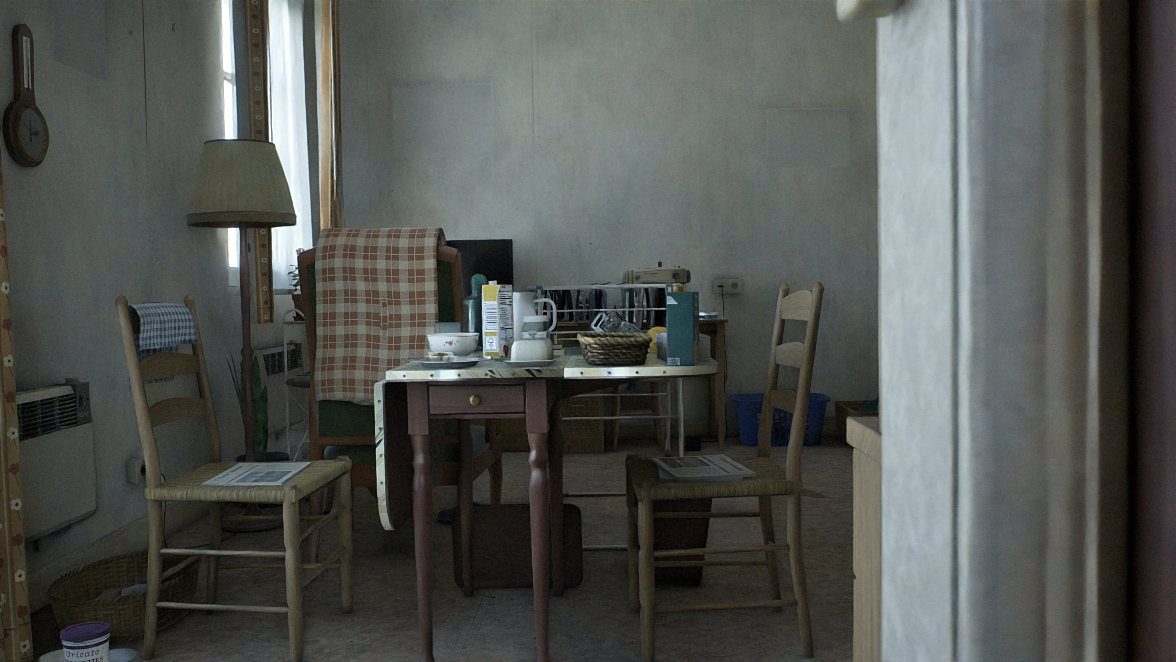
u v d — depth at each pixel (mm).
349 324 3107
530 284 6022
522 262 6017
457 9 5957
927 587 518
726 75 5947
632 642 2591
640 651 2526
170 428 3888
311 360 3284
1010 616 470
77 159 3227
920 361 524
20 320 2896
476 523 3051
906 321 548
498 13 5954
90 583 2926
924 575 522
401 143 5998
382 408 2240
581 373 2226
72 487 2984
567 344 5519
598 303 4026
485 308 2516
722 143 5965
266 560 3445
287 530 2435
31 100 2931
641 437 6037
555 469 2969
